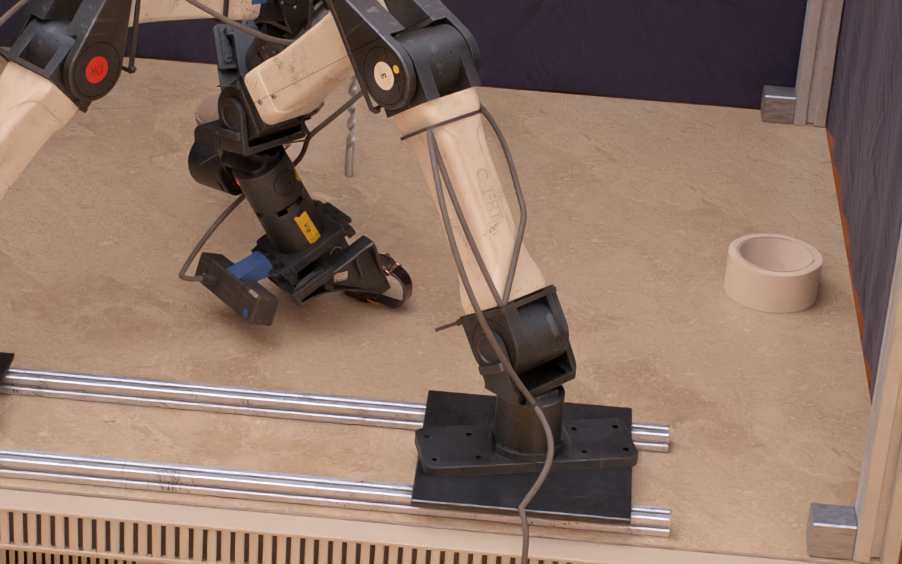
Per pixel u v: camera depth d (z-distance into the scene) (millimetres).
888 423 2054
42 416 2262
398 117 2150
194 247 2589
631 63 3001
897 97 2423
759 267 2524
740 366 2426
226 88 2330
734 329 2495
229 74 2534
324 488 2143
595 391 2364
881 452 2068
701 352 2447
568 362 2178
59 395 2290
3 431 2234
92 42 2196
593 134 2917
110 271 2529
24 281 2498
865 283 2533
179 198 2694
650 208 2742
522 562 2079
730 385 2390
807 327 2508
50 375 2294
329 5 2156
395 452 2241
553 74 3021
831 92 2959
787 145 2922
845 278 2614
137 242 2592
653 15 2969
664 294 2555
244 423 2272
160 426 2258
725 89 3009
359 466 2216
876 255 2432
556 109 2979
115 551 2141
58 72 2195
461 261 2050
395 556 2120
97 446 2220
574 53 3006
